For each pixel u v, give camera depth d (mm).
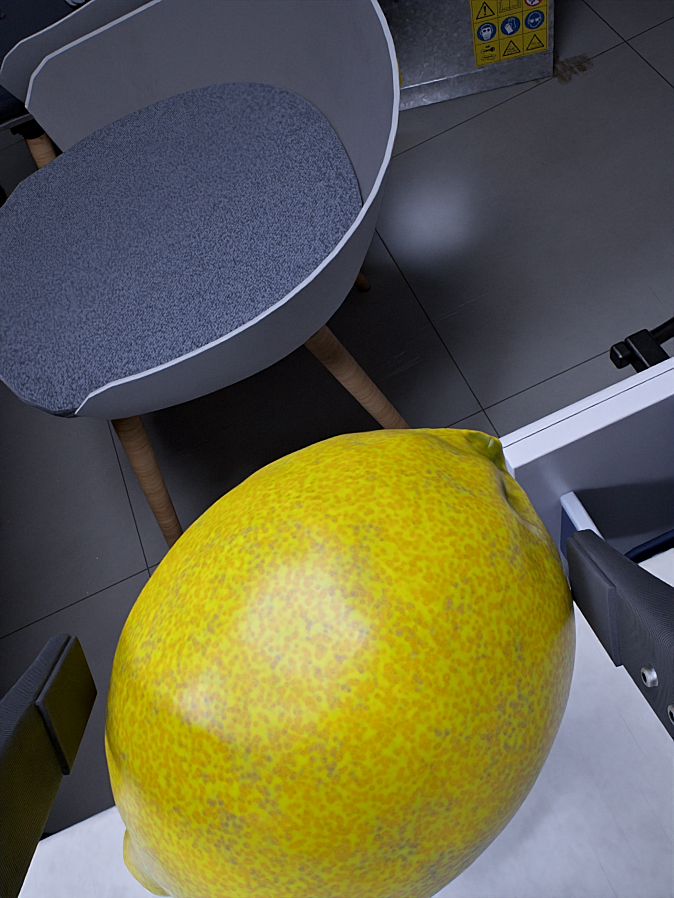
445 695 108
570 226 1346
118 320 823
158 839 118
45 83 948
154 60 960
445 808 111
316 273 658
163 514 1032
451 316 1324
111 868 255
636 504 442
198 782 111
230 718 110
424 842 113
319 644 109
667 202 1318
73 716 124
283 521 119
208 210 864
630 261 1284
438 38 1440
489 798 114
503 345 1273
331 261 660
